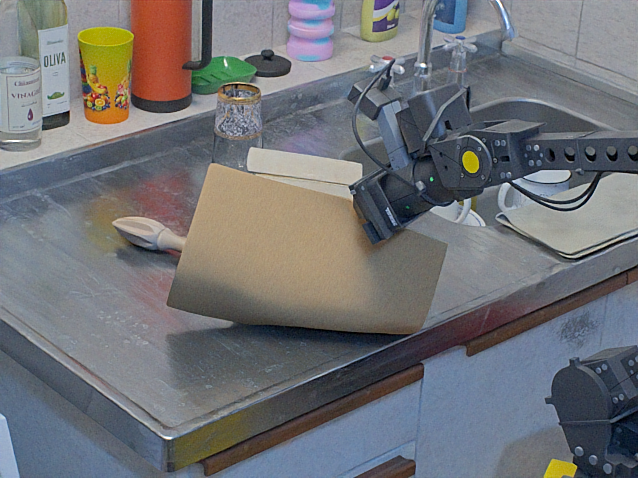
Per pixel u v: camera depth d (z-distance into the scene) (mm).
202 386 1863
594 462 1686
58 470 2049
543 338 2243
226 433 1816
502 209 2613
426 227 2253
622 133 1602
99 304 2018
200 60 2599
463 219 2449
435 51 2763
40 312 1993
